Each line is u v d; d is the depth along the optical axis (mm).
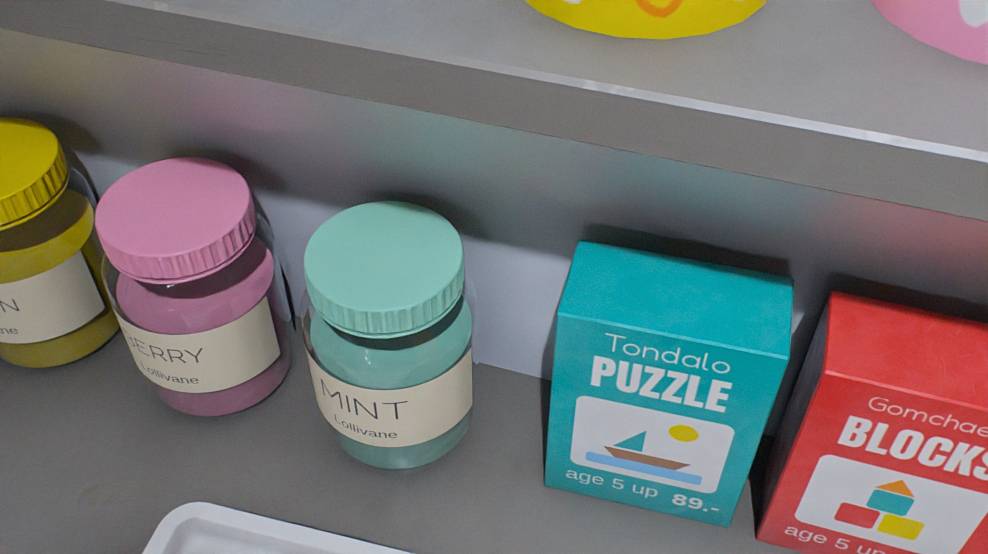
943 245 414
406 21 327
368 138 476
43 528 495
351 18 328
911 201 294
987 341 404
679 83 301
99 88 511
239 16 329
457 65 312
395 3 335
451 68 313
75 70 508
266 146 502
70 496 509
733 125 295
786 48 316
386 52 317
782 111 291
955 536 439
